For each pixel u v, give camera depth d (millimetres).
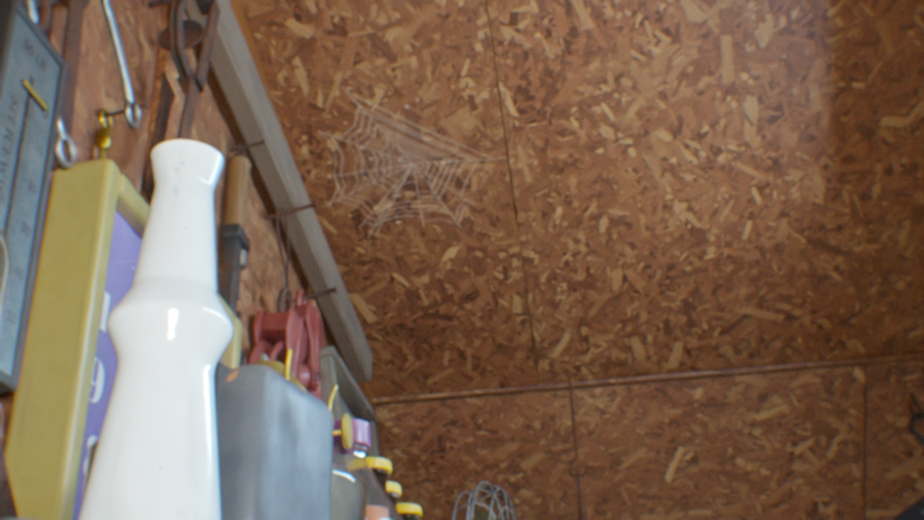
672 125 1537
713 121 1532
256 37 1424
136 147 1032
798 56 1449
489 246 1720
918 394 1958
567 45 1435
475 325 1866
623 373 1968
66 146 819
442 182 1617
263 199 1457
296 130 1542
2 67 645
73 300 767
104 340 812
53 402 731
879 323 1865
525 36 1424
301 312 1478
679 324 1865
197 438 401
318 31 1417
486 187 1625
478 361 1941
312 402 510
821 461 2018
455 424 2036
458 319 1854
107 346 816
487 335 1886
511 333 1882
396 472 2080
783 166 1595
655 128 1541
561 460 2050
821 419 1987
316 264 1566
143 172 1044
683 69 1464
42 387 738
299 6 1389
